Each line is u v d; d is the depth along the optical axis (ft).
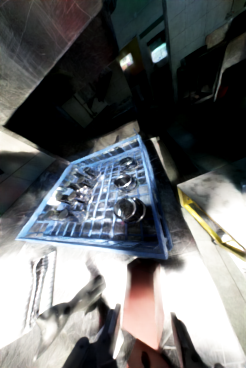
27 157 1.726
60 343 0.555
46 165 1.963
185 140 5.033
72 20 0.702
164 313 0.461
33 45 0.798
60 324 0.404
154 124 8.208
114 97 7.424
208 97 5.906
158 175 1.048
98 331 0.520
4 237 1.166
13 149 1.595
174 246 0.607
